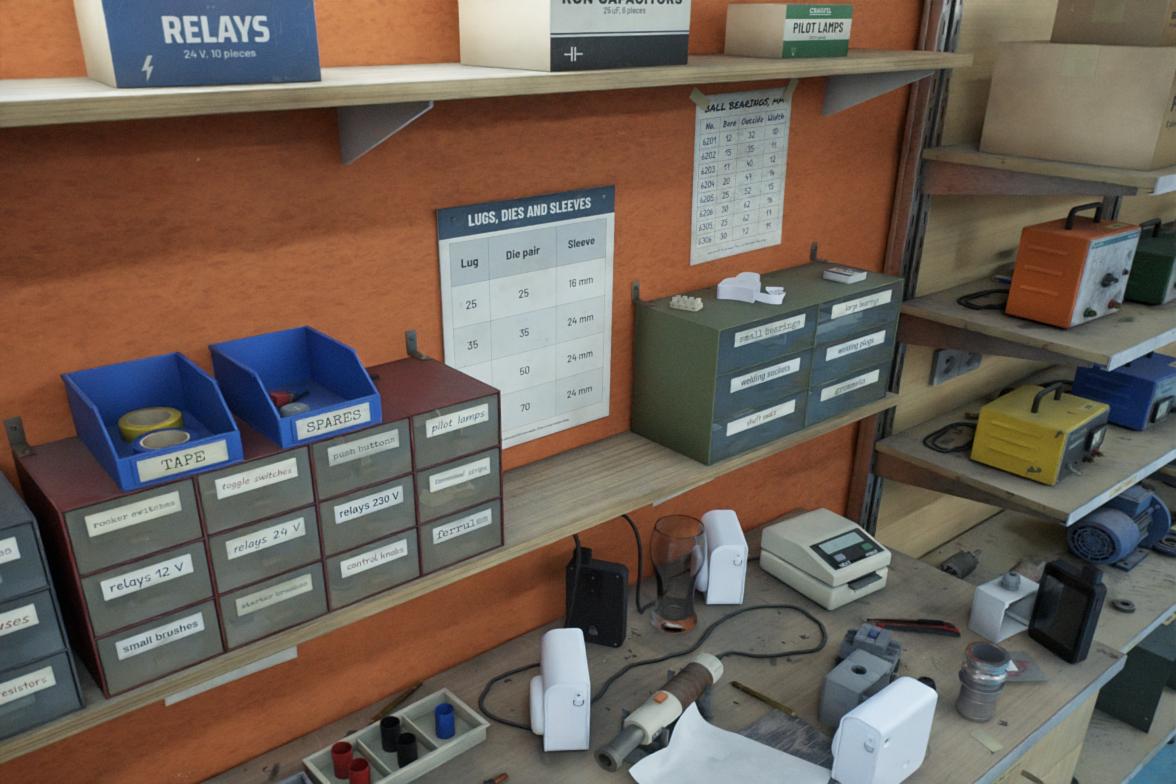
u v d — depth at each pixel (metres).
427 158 1.120
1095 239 1.556
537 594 1.499
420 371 1.138
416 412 1.026
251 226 1.017
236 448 0.905
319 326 1.107
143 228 0.950
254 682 1.220
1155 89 1.408
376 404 0.989
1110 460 1.824
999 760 1.253
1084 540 2.138
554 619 1.545
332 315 1.113
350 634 1.291
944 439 1.905
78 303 0.936
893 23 1.568
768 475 1.789
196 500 0.902
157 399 0.996
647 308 1.383
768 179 1.505
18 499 0.842
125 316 0.968
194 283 1.000
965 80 1.693
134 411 0.969
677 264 1.443
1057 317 1.618
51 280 0.914
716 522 1.571
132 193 0.933
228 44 0.788
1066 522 1.639
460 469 1.088
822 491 1.929
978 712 1.310
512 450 1.362
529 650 1.454
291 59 0.819
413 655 1.377
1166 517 2.179
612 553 1.580
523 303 1.276
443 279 1.184
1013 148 1.579
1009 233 1.980
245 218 1.010
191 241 0.984
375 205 1.099
